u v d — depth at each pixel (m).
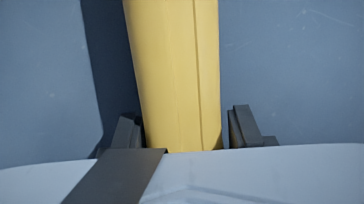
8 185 0.114
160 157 0.118
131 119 0.188
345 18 0.220
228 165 0.114
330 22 0.218
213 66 0.176
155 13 0.164
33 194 0.109
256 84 0.218
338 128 0.235
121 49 0.199
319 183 0.104
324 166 0.111
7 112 0.195
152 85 0.173
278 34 0.214
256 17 0.209
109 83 0.202
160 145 0.181
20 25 0.187
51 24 0.190
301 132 0.230
